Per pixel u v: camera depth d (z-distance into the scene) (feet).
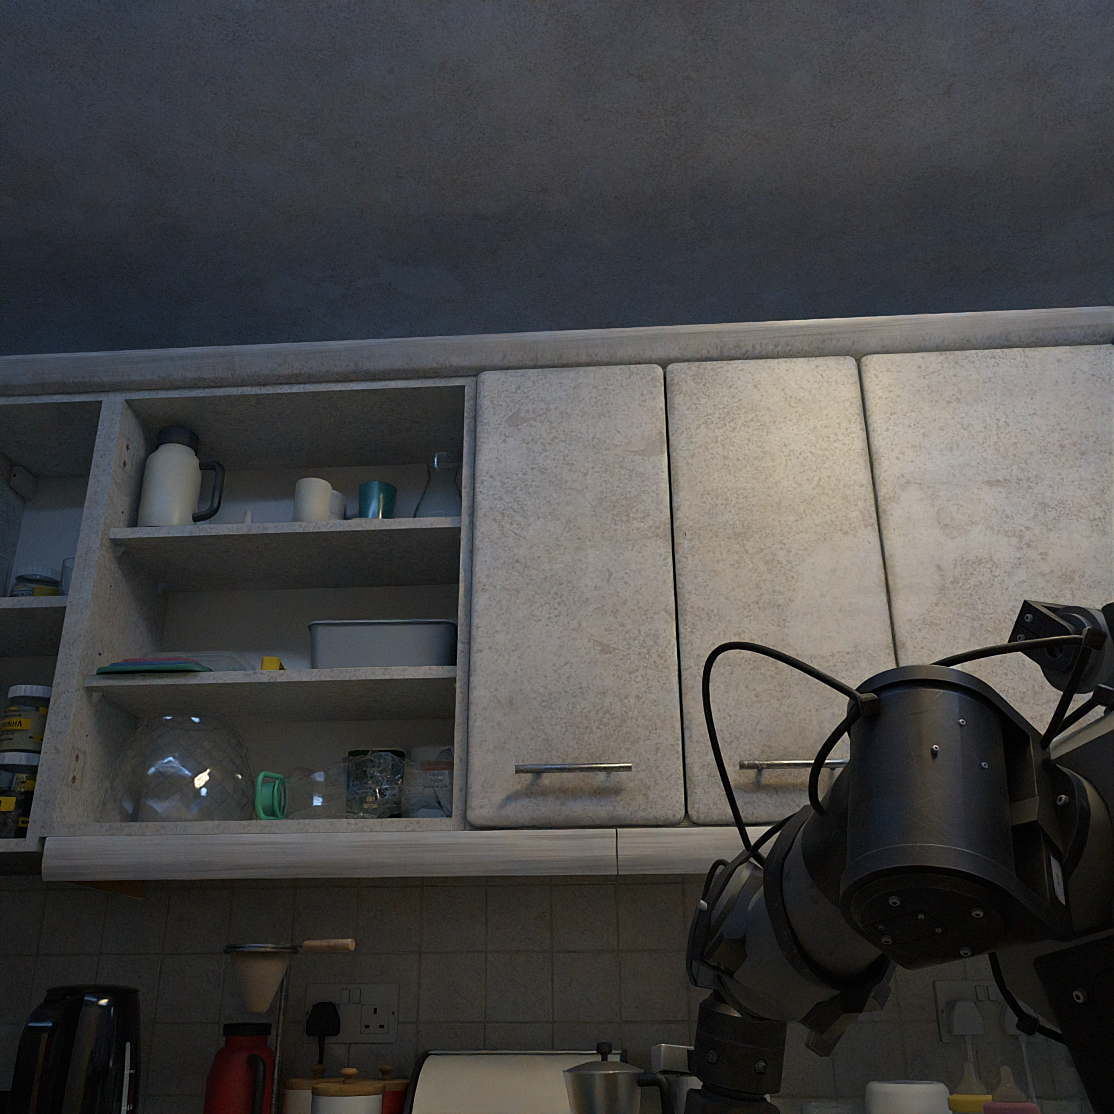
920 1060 5.191
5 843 4.975
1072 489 5.176
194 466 5.948
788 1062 5.231
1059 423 5.311
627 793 4.788
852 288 6.453
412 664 5.370
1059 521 5.119
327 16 4.670
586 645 5.060
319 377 5.756
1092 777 2.122
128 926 5.701
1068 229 5.968
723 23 4.710
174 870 4.835
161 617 6.232
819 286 6.434
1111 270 6.303
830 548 5.153
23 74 4.954
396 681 5.247
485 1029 5.387
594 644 5.059
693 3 4.615
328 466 6.575
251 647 6.182
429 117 5.202
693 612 5.082
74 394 5.878
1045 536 5.096
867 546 5.143
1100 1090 2.090
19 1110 4.240
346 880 5.708
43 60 4.881
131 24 4.704
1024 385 5.403
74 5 4.614
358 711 5.776
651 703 4.933
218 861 4.821
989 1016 5.215
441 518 5.508
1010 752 2.198
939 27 4.733
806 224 5.923
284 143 5.355
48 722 5.181
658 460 5.395
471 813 4.807
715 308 6.633
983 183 5.632
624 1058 4.869
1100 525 5.097
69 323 6.756
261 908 5.685
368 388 5.755
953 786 1.966
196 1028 5.485
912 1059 5.195
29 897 5.796
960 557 5.088
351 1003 5.448
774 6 4.630
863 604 5.036
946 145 5.382
